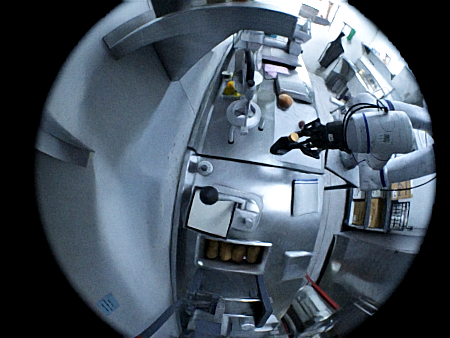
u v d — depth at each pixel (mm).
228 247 484
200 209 328
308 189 575
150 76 208
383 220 767
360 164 477
